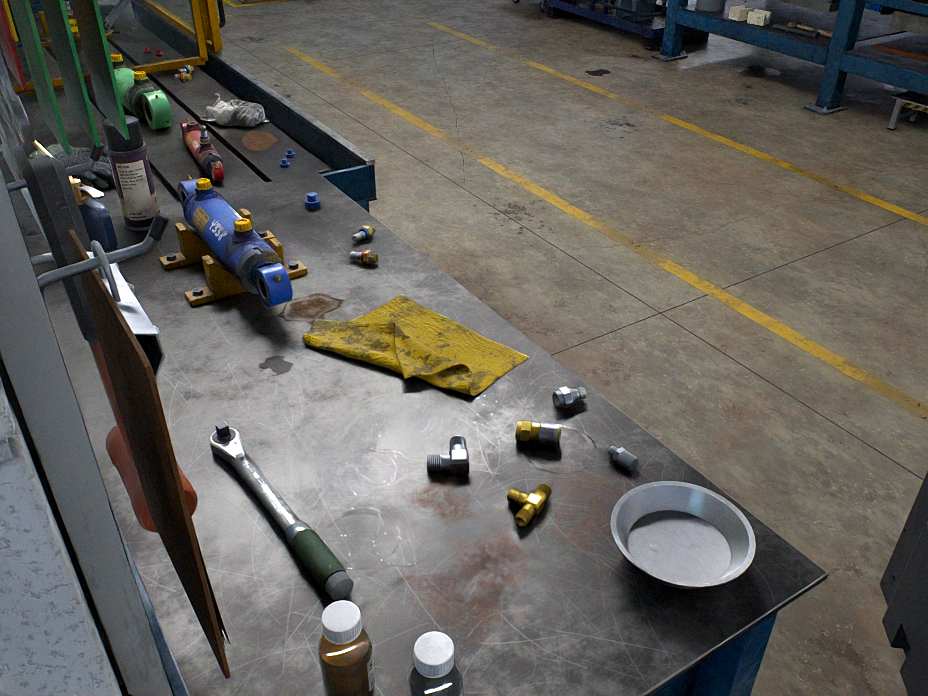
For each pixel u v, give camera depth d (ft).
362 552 2.980
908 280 10.600
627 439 3.497
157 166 6.426
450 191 12.808
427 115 15.685
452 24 21.483
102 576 1.280
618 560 2.955
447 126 15.196
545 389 3.780
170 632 2.697
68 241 1.997
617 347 9.317
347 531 3.062
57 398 1.100
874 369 8.994
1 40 1.419
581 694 2.522
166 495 1.561
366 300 4.415
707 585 2.701
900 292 10.350
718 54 19.267
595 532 3.064
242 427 3.549
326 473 3.317
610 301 10.137
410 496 3.213
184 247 4.662
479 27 21.239
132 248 1.425
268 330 4.171
